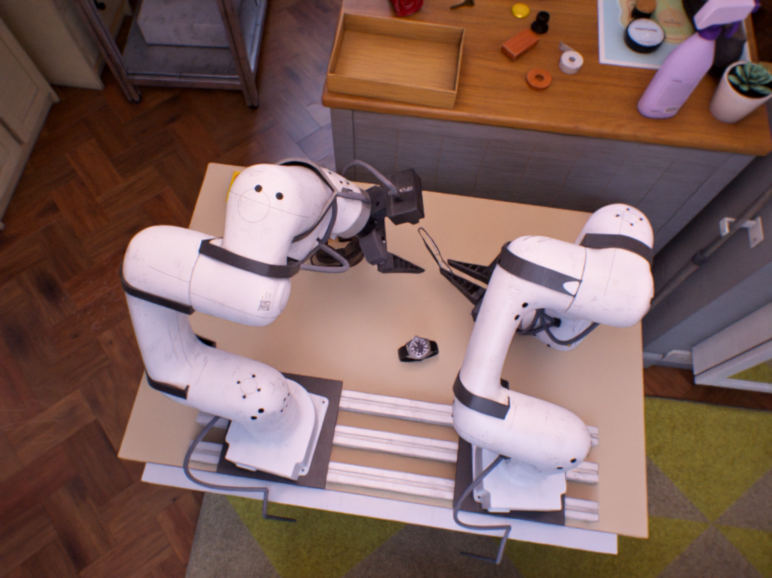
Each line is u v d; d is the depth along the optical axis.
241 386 0.711
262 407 0.712
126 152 2.092
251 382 0.713
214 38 2.058
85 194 2.021
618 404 1.033
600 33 1.177
